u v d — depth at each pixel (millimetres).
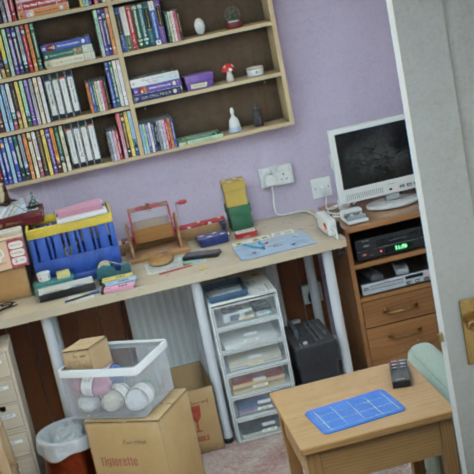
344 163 4770
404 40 2374
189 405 4280
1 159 4704
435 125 2425
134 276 4496
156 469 4108
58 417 5122
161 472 4105
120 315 5066
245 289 4503
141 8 4686
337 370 4626
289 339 4700
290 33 4927
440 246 2486
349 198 4807
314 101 5009
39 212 4638
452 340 2538
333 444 3043
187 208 5021
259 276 4726
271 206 5080
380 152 4784
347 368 4657
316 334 4692
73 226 4563
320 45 4959
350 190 4800
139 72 4855
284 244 4554
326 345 4587
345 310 4992
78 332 5054
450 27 2398
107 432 4134
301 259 5144
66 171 4756
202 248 4757
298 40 4939
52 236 4560
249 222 4922
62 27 4764
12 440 4371
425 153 2435
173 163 4968
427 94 2407
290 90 4981
